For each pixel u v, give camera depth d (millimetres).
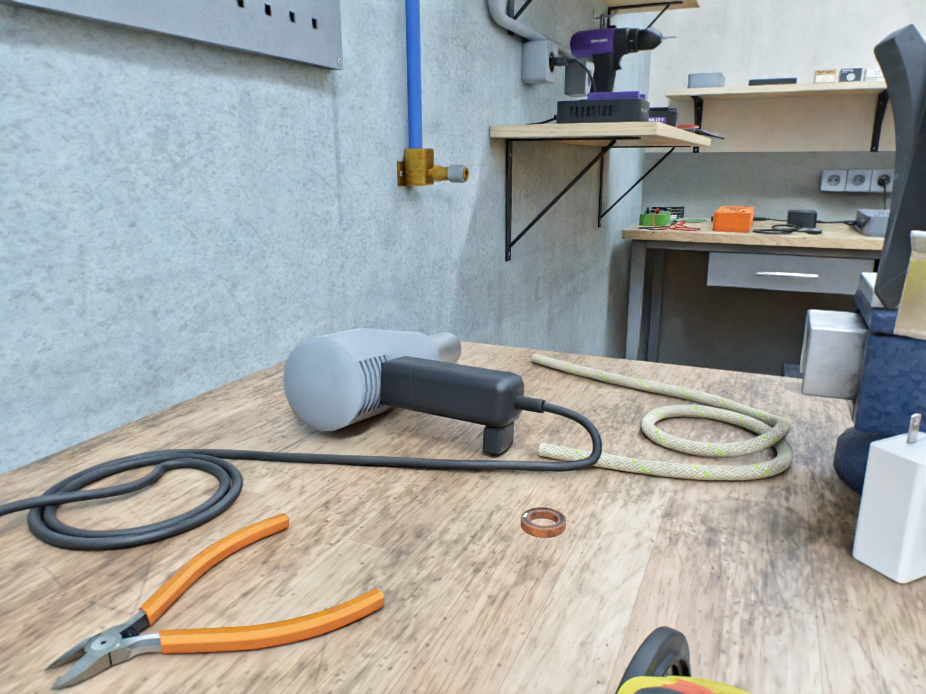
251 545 398
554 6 1511
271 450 529
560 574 369
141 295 588
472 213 1217
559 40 1568
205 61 626
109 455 520
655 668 192
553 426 576
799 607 342
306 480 479
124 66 550
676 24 2545
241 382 692
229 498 441
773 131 2503
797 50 2412
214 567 376
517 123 1376
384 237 948
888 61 310
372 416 599
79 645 305
